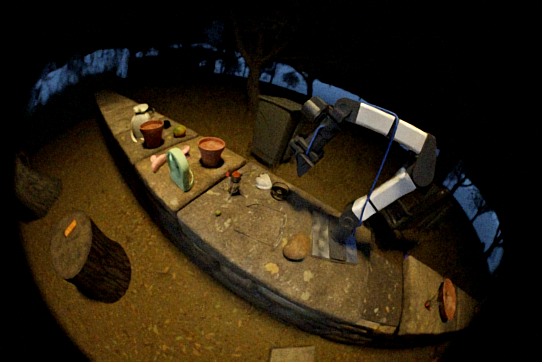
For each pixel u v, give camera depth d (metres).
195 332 0.550
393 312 0.324
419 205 0.803
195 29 11.416
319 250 0.445
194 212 0.456
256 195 0.588
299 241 0.412
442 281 0.342
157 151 0.648
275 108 1.522
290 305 0.398
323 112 0.360
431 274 0.397
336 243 0.467
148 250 0.852
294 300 0.330
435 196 0.656
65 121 1.214
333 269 0.412
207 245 0.416
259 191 0.609
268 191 0.622
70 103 1.118
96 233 0.467
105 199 0.965
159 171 0.542
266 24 2.470
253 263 0.383
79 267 0.251
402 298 0.370
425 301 0.274
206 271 0.857
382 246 1.413
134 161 0.545
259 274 0.362
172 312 0.599
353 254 0.453
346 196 1.857
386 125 0.264
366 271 0.417
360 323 0.322
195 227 0.418
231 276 0.513
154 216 0.957
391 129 0.258
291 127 1.639
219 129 2.628
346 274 0.402
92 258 0.354
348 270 0.414
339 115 0.319
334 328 0.419
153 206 0.779
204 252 0.545
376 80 15.671
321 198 1.835
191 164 0.628
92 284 0.307
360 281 0.384
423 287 0.340
